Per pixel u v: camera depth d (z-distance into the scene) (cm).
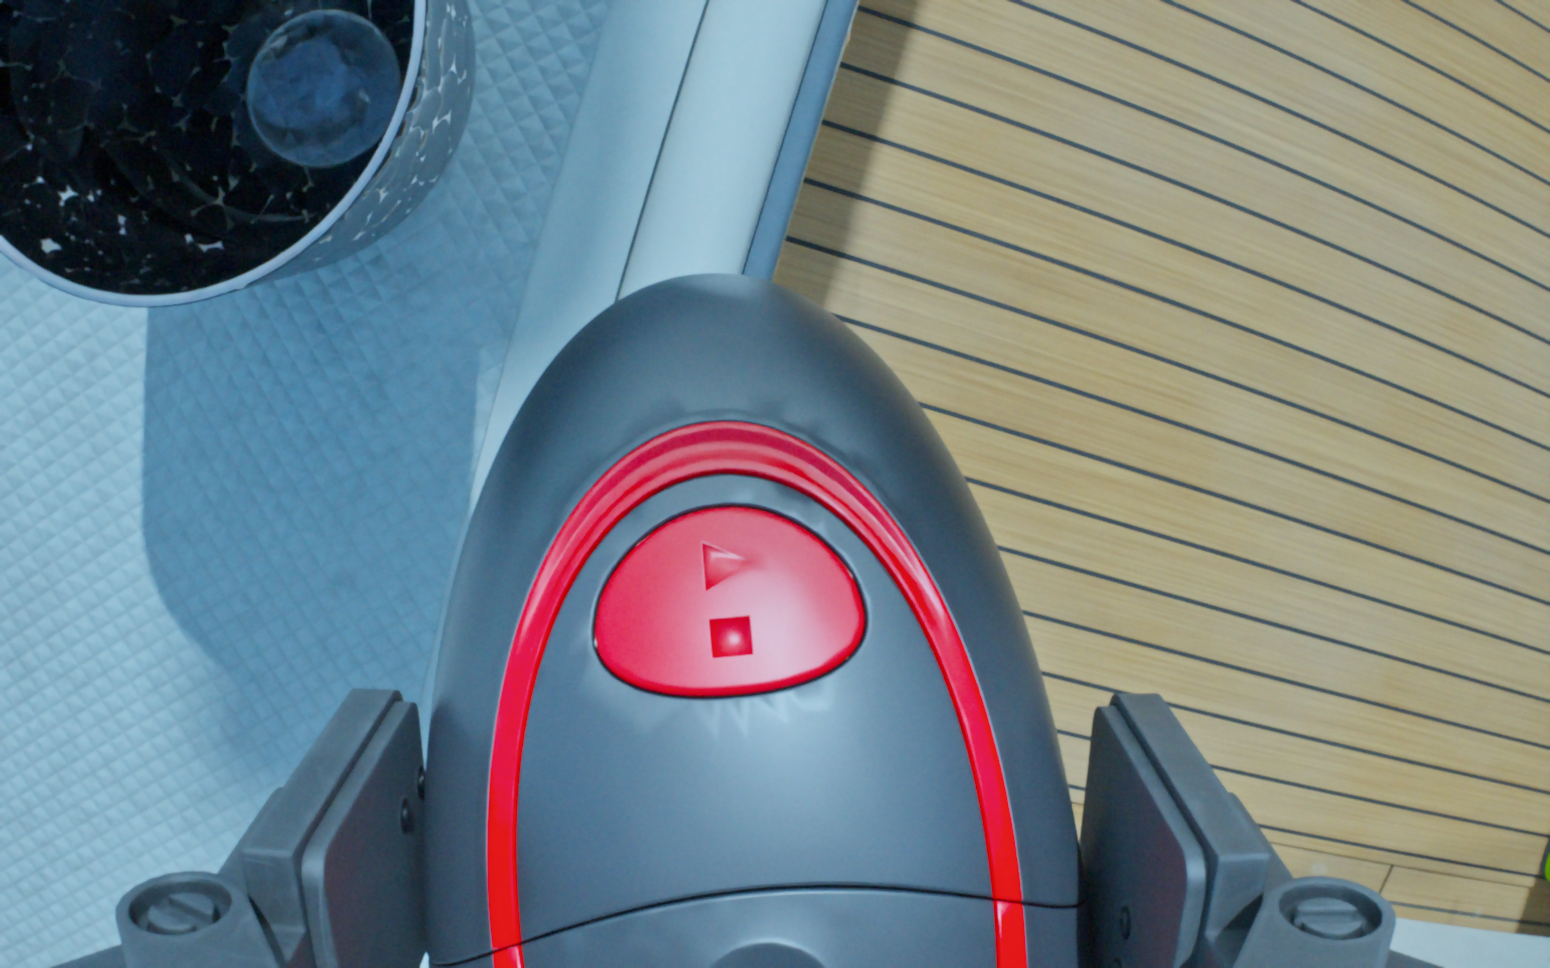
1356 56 121.8
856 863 12.6
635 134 25.7
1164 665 133.6
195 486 26.0
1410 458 132.1
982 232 121.6
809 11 25.8
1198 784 12.3
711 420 14.0
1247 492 130.5
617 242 26.1
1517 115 125.2
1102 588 130.8
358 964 11.8
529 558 13.7
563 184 25.7
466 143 25.2
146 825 27.4
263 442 26.0
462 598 14.2
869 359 15.3
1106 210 122.5
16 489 25.4
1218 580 132.2
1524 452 133.8
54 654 26.3
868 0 115.6
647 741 12.8
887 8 116.0
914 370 123.7
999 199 121.1
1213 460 129.3
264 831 11.0
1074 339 124.9
